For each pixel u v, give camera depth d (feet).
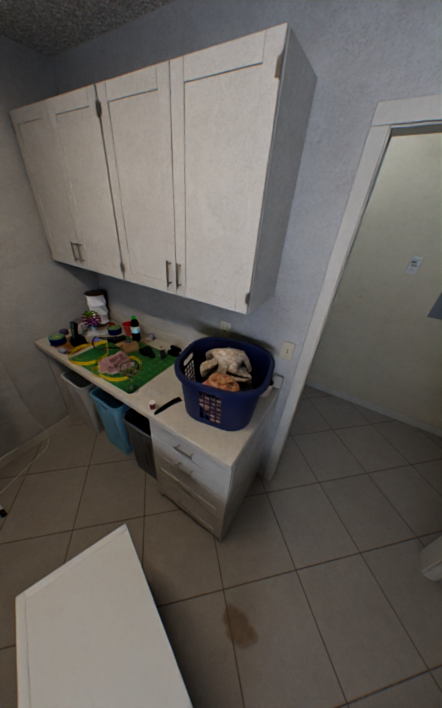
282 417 4.868
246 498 5.649
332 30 2.368
